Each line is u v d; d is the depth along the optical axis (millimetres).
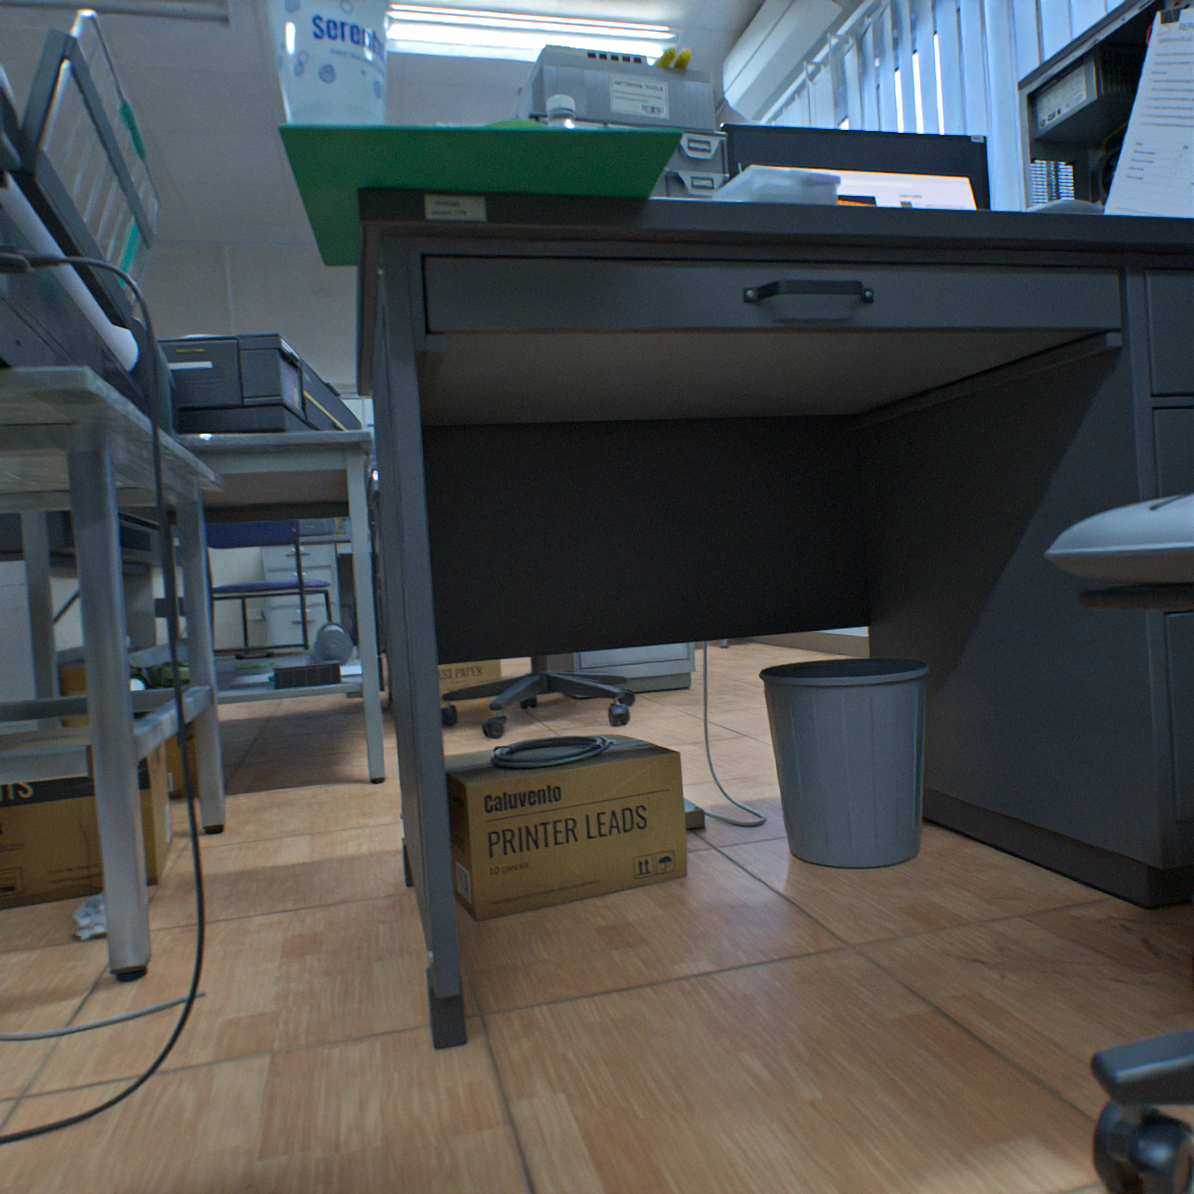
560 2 3839
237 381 1928
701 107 1324
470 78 4378
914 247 937
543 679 2716
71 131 871
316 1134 729
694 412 1369
